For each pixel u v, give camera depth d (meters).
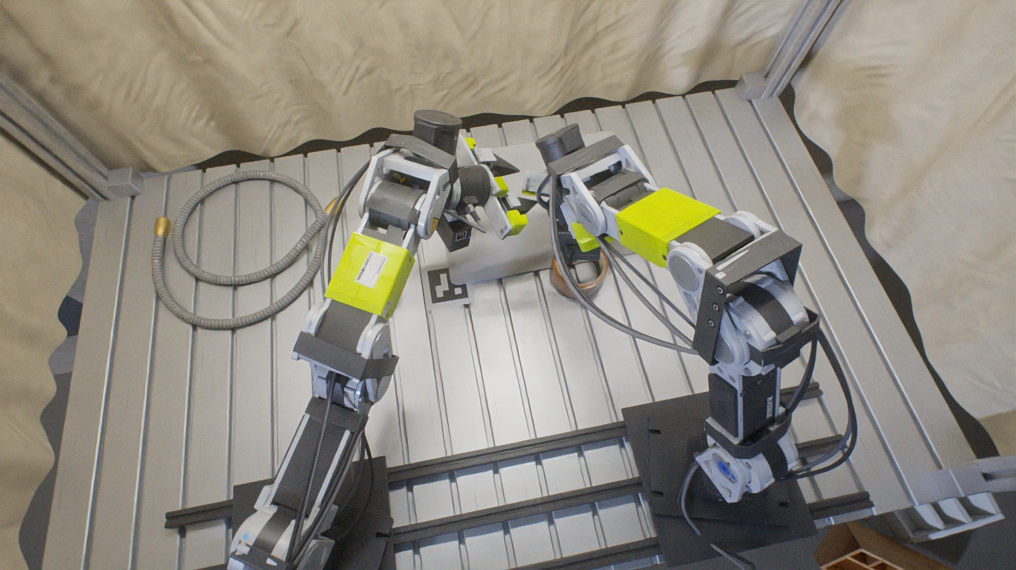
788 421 0.563
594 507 0.730
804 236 0.897
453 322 0.834
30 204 0.809
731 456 0.576
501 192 0.689
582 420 0.769
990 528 1.385
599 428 0.744
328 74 0.850
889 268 1.710
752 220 0.464
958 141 0.717
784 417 0.573
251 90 0.841
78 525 0.713
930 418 0.767
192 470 0.742
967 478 0.698
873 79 0.836
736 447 0.550
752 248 0.440
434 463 0.725
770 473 0.562
